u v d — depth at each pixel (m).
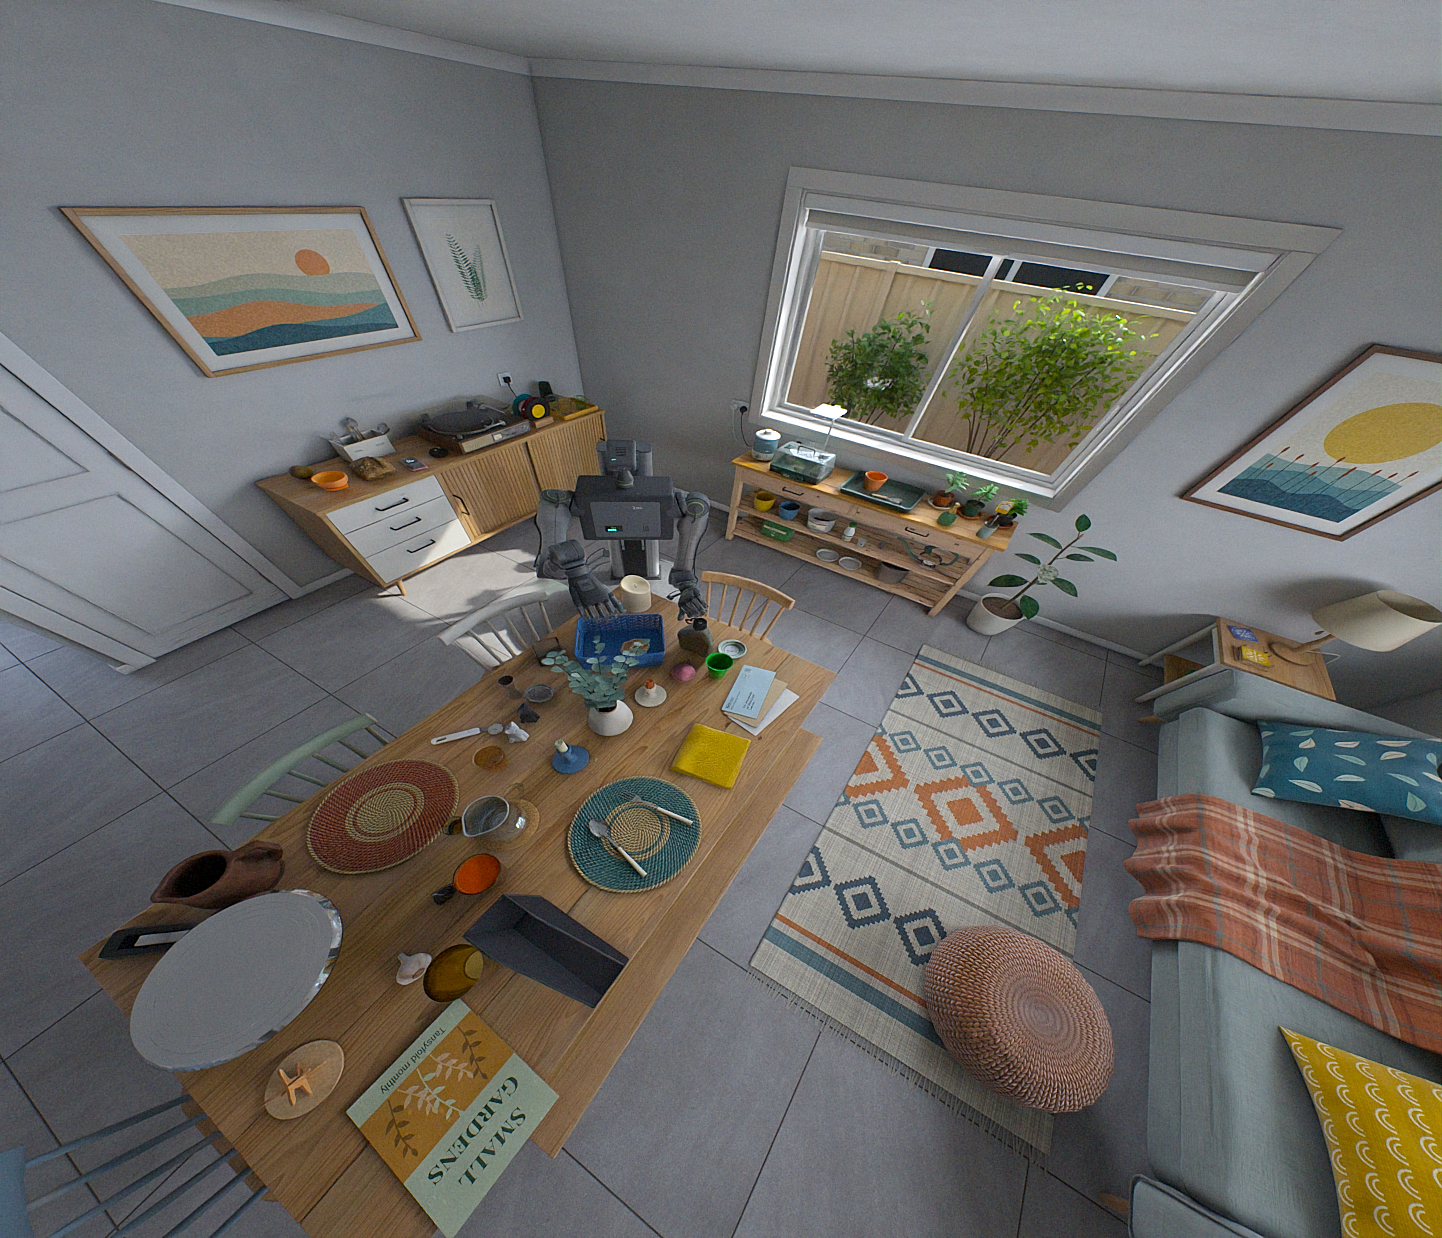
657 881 1.116
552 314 2.781
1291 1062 1.195
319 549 2.499
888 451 2.511
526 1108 0.840
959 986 1.366
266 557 2.319
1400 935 1.378
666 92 1.862
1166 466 1.978
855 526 2.698
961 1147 1.295
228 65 1.442
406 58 1.726
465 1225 1.138
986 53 1.135
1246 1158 1.063
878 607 2.870
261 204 1.654
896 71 1.448
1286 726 1.864
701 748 1.370
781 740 1.420
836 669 2.489
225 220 1.603
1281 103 1.242
